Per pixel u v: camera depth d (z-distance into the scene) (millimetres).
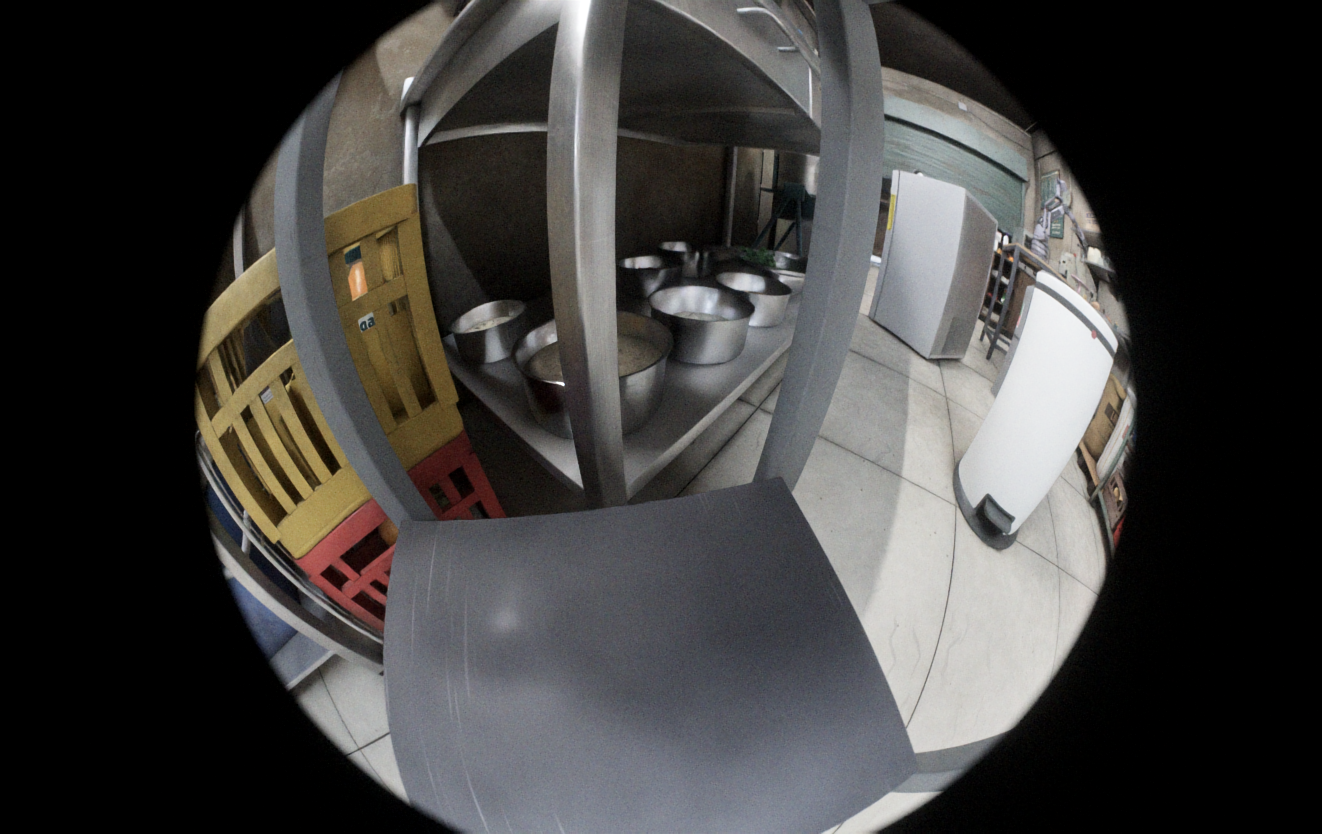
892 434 744
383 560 247
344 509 193
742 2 107
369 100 165
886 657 312
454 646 108
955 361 1212
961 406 878
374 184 341
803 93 291
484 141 503
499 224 683
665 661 120
